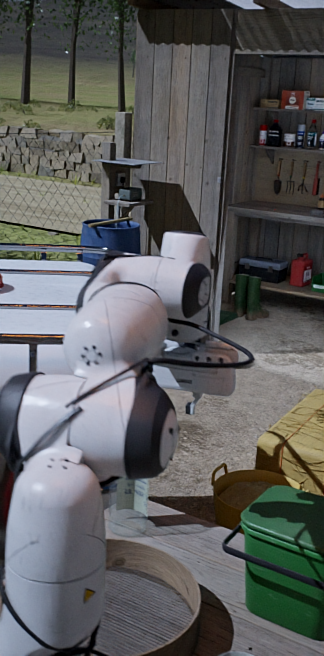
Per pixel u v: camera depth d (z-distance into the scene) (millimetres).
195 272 1237
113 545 1679
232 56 5202
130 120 5720
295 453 3461
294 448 3467
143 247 5878
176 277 1226
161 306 1041
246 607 1602
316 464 3423
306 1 5089
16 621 872
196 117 5414
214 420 4620
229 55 5192
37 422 898
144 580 1670
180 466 4028
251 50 5125
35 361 2063
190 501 3690
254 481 3392
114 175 5505
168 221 5713
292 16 4941
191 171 5525
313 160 7110
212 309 5700
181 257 1259
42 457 886
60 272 2856
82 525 848
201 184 5506
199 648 1480
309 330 6540
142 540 1815
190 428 4492
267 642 1506
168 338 1364
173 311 1242
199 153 5461
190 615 1547
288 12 4949
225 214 5521
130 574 1666
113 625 1529
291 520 1533
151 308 1008
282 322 6734
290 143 7055
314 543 1459
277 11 4984
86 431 885
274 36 5027
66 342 948
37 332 2177
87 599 874
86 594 871
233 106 5312
